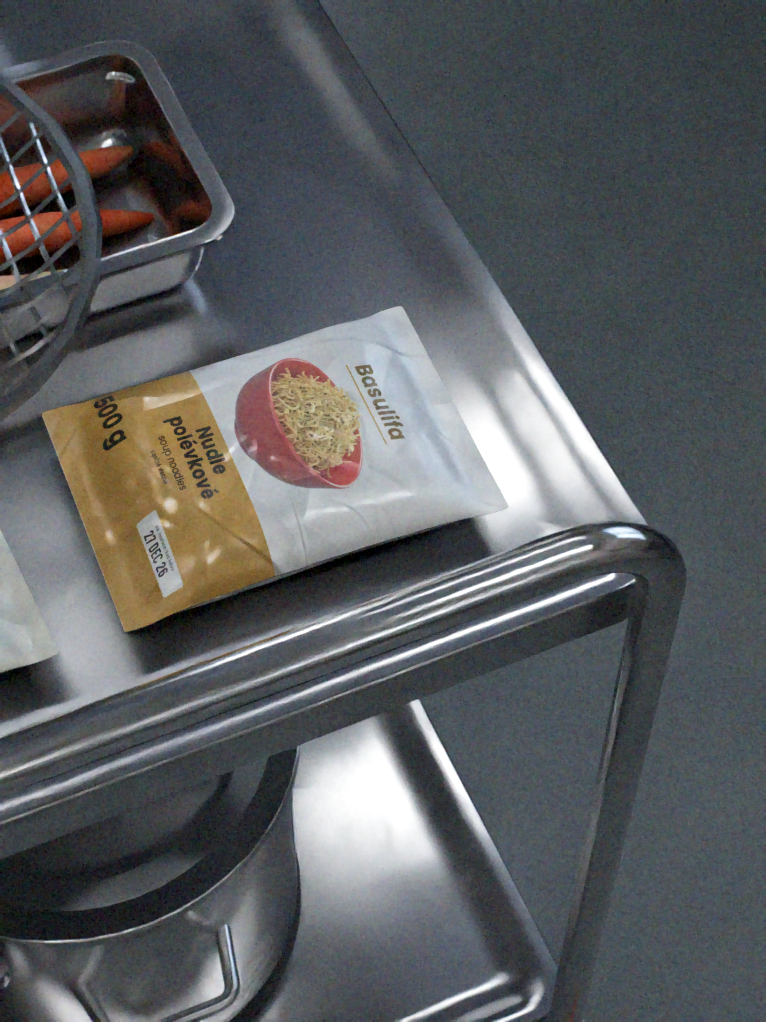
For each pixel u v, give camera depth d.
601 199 2.361
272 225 1.188
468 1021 1.520
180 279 1.137
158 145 1.168
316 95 1.253
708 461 2.138
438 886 1.592
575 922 1.314
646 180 2.379
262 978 1.505
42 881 1.281
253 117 1.241
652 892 1.850
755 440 2.155
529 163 2.394
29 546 1.054
